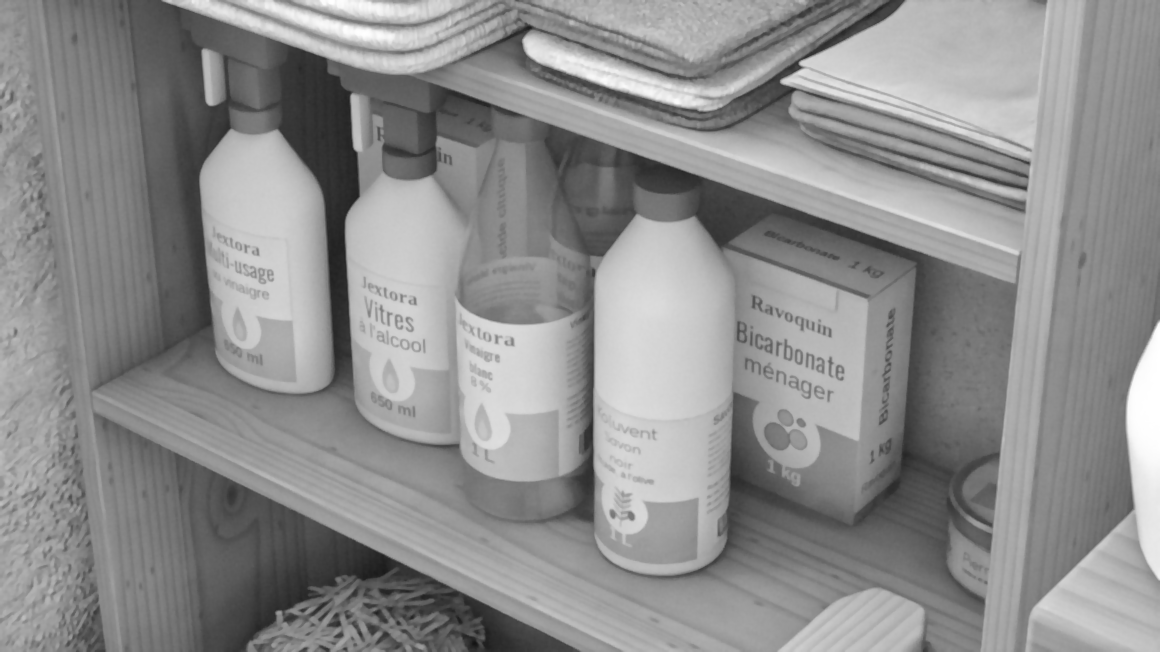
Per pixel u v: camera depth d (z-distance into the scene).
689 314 1.394
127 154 1.629
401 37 1.285
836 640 1.364
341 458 1.600
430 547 1.515
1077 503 1.244
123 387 1.676
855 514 1.529
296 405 1.656
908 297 1.491
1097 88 1.098
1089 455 1.236
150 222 1.667
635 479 1.452
